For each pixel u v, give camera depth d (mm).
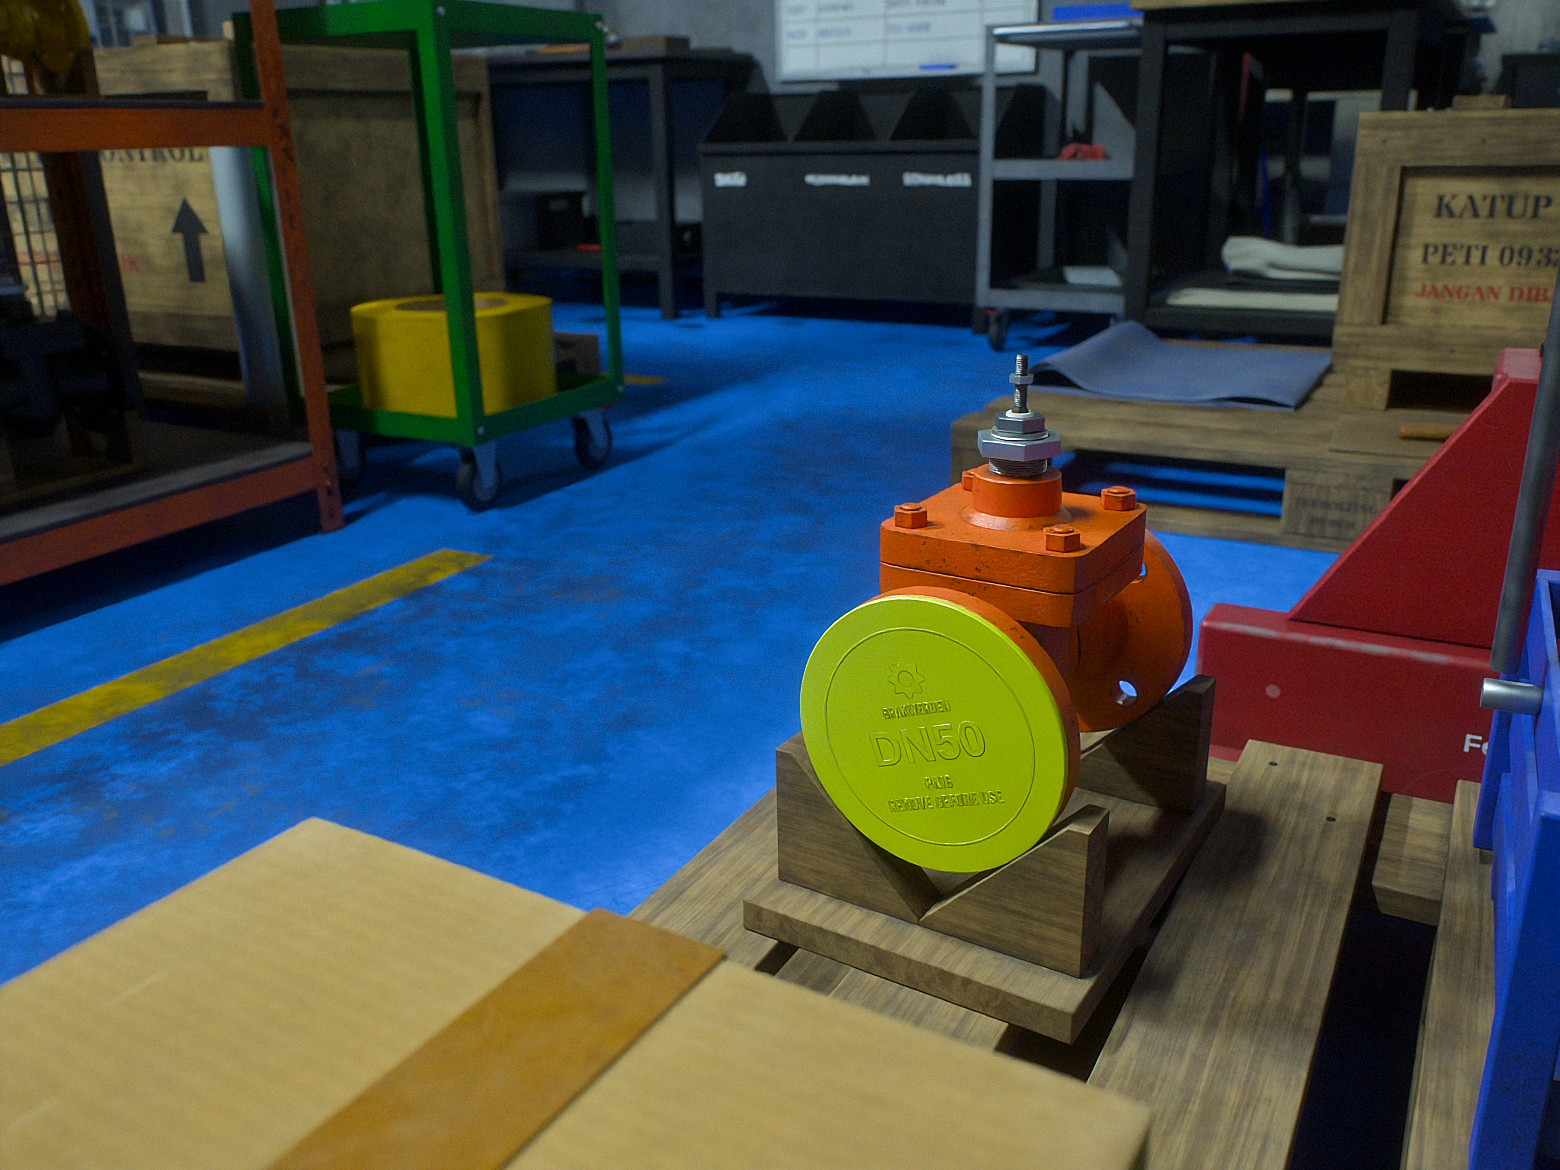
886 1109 322
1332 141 5684
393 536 2117
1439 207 2079
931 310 4543
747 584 1862
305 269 2022
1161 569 855
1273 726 1138
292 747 1394
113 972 381
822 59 4456
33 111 1626
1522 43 5797
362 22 1993
